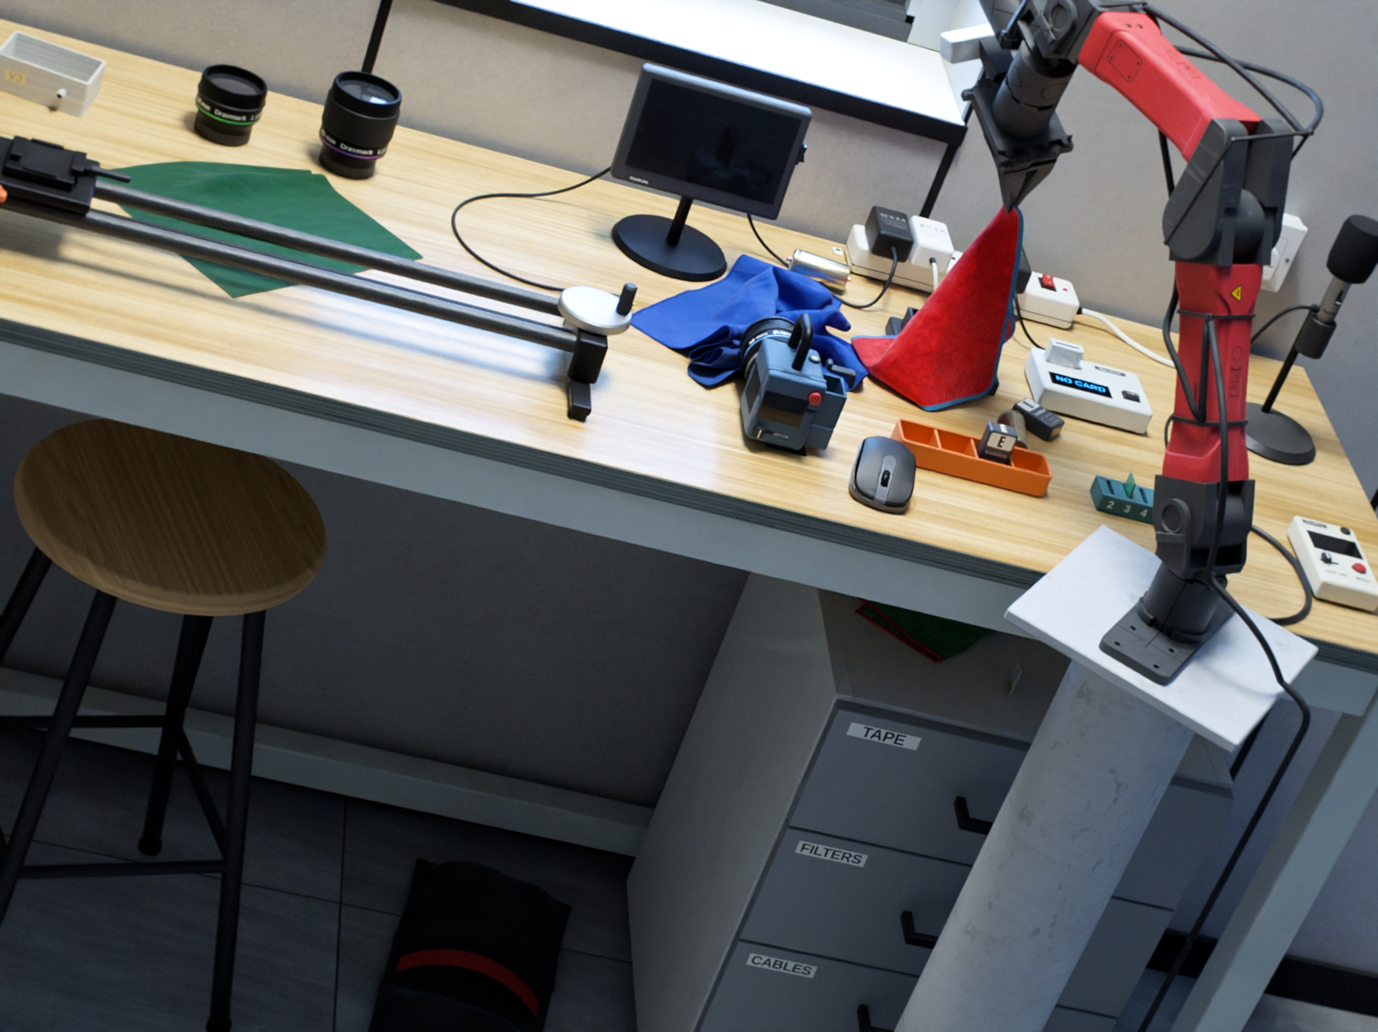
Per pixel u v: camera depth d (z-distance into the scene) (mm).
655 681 3547
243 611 2841
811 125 3160
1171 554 2608
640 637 3510
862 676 2952
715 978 3102
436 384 2675
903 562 2749
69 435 2964
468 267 2889
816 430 2777
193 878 3383
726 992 3088
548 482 2674
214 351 2597
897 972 3092
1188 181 2558
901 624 3053
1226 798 2991
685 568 3460
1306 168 3230
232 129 2930
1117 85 2646
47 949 3208
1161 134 2654
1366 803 2936
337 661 3498
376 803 3603
